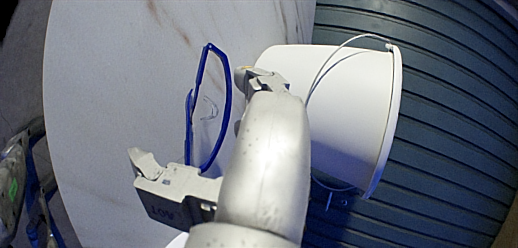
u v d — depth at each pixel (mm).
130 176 182
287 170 75
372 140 260
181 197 82
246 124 87
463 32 413
